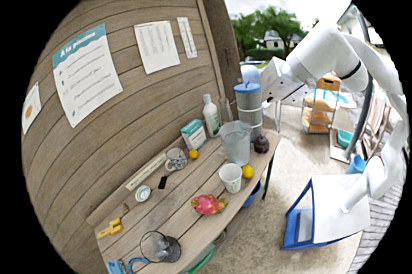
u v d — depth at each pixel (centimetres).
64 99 19.2
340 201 32.6
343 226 22.4
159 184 54.1
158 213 42.4
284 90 22.5
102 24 17.7
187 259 26.1
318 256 40.7
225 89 110.3
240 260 67.0
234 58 86.9
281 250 63.8
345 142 108.8
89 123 33.4
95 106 33.5
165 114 63.6
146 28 36.2
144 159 60.1
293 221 72.3
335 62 9.5
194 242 31.5
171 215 41.5
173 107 66.2
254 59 1768.1
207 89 81.5
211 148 69.7
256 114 55.8
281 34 995.9
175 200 46.9
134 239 31.6
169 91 61.0
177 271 22.1
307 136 164.5
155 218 40.4
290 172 126.8
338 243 37.5
